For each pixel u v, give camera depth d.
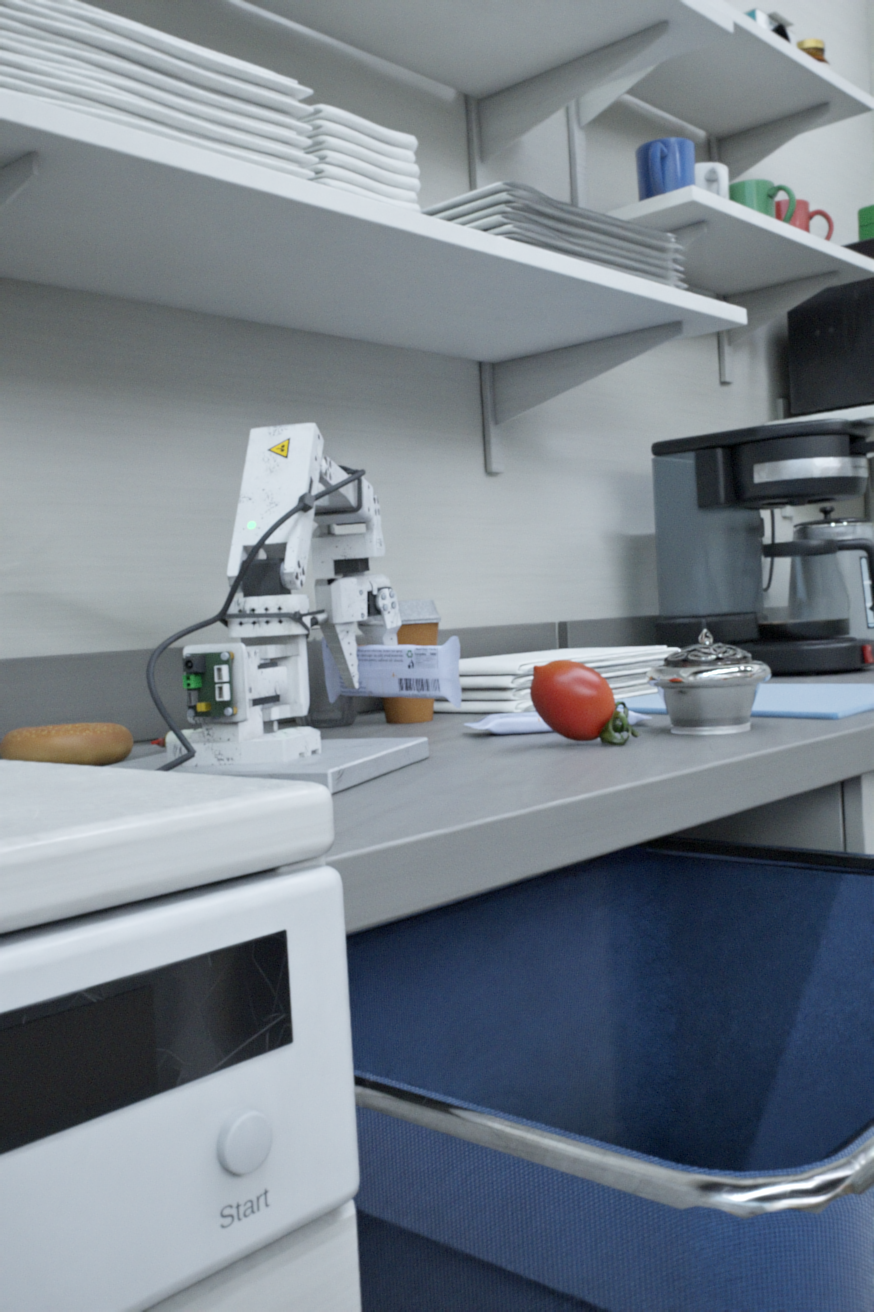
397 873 0.598
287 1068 0.343
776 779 0.881
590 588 1.808
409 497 1.530
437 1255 0.593
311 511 0.931
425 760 0.925
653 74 1.811
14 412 1.145
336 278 1.185
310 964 0.350
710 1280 0.462
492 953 1.020
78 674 1.165
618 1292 0.489
